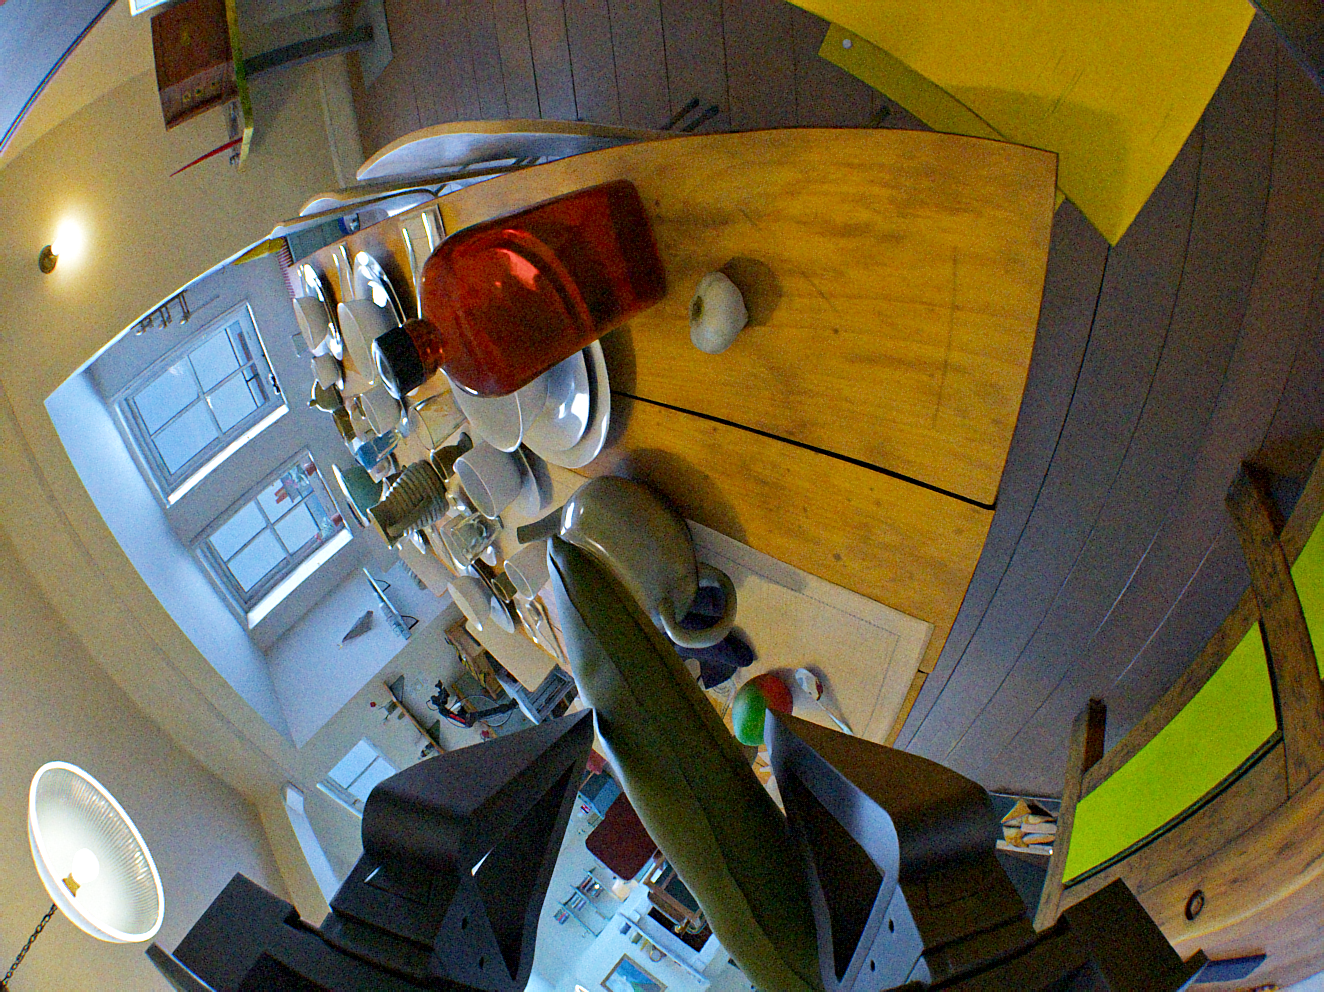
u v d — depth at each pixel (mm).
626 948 4780
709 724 121
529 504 671
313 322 921
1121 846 499
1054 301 674
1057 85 162
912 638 362
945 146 181
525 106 1206
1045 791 1222
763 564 438
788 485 372
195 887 1008
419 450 981
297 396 3012
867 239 237
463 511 943
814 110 787
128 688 1360
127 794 925
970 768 1439
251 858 1654
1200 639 644
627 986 4368
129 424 1906
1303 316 255
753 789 110
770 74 792
